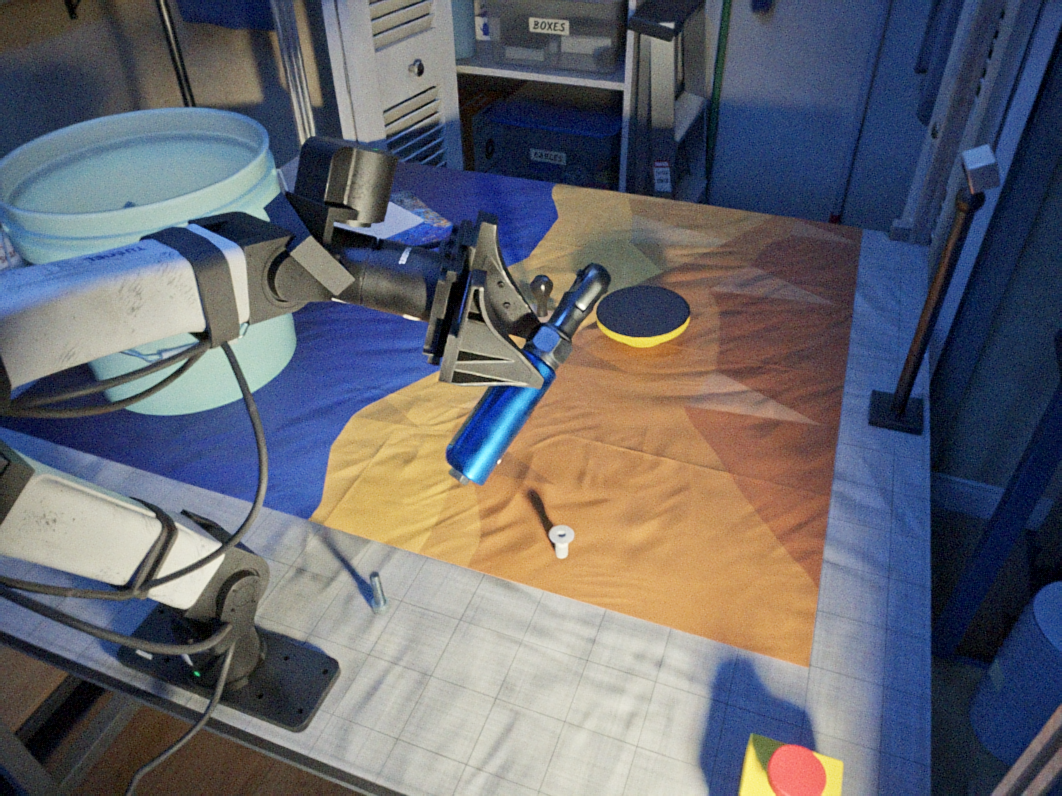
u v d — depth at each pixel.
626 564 0.796
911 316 1.131
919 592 0.764
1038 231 1.573
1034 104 1.486
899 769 0.631
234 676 0.681
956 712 1.440
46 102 1.840
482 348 0.635
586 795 0.621
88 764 1.351
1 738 1.167
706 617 0.746
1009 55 1.186
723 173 2.550
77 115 1.924
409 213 1.398
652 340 1.028
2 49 1.715
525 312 0.692
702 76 2.234
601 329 1.063
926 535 0.819
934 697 1.464
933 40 1.864
